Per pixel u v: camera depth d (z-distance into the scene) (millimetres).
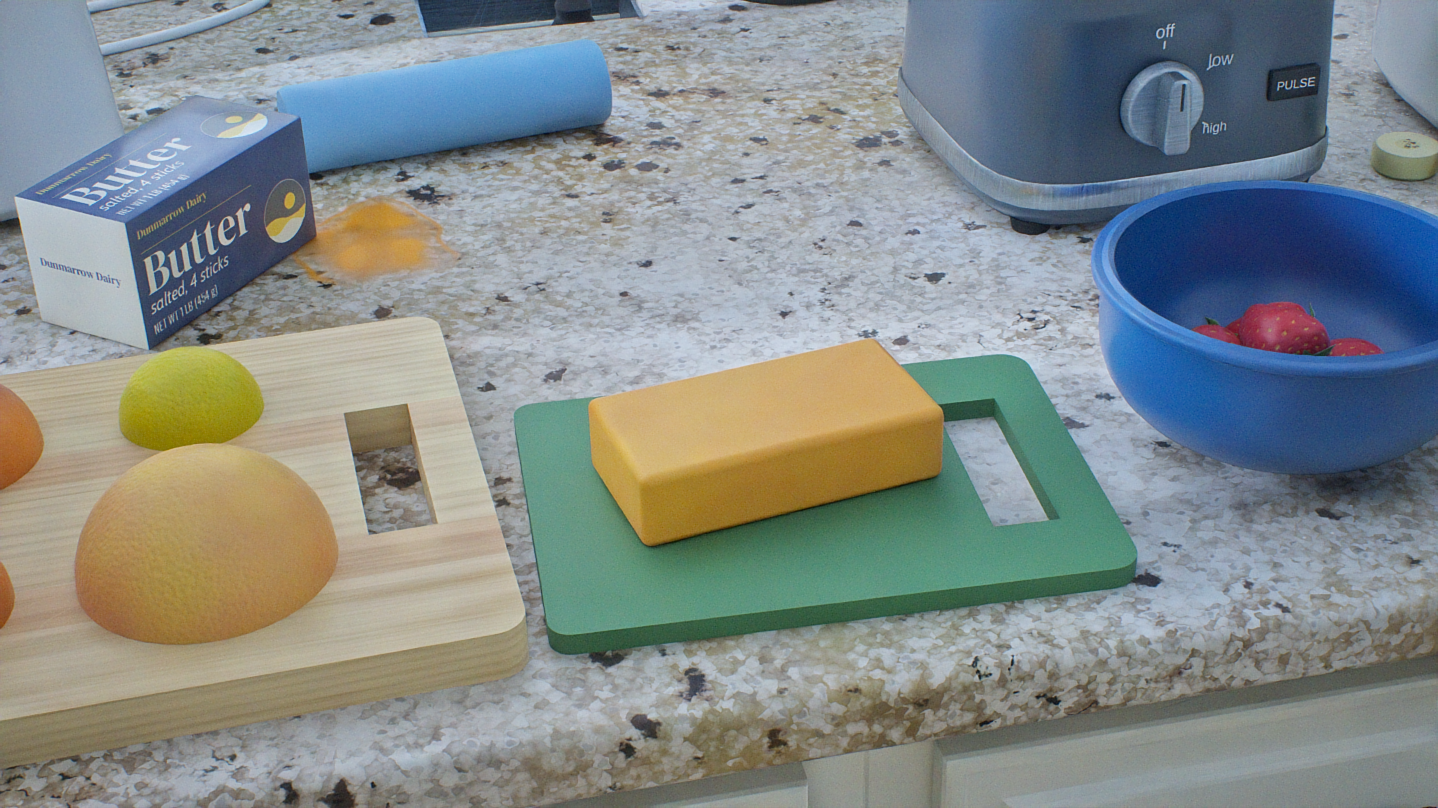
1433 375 778
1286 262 903
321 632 729
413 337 905
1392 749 821
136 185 936
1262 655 759
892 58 1211
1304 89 998
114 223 908
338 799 700
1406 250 871
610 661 744
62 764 704
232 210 968
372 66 1218
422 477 835
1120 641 747
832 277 985
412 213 1053
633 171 1089
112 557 727
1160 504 820
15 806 687
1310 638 760
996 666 738
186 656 720
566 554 785
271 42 1253
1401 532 800
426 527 782
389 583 753
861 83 1180
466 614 736
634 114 1151
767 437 791
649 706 723
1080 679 746
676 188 1070
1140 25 961
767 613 753
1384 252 880
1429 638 773
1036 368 910
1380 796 833
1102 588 773
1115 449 854
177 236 938
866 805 804
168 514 726
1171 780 806
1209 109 992
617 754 716
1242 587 773
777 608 753
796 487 796
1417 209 868
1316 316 901
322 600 745
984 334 936
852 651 746
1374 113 1130
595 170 1091
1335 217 887
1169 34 967
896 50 1221
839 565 775
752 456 783
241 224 976
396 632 728
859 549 783
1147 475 837
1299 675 769
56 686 707
